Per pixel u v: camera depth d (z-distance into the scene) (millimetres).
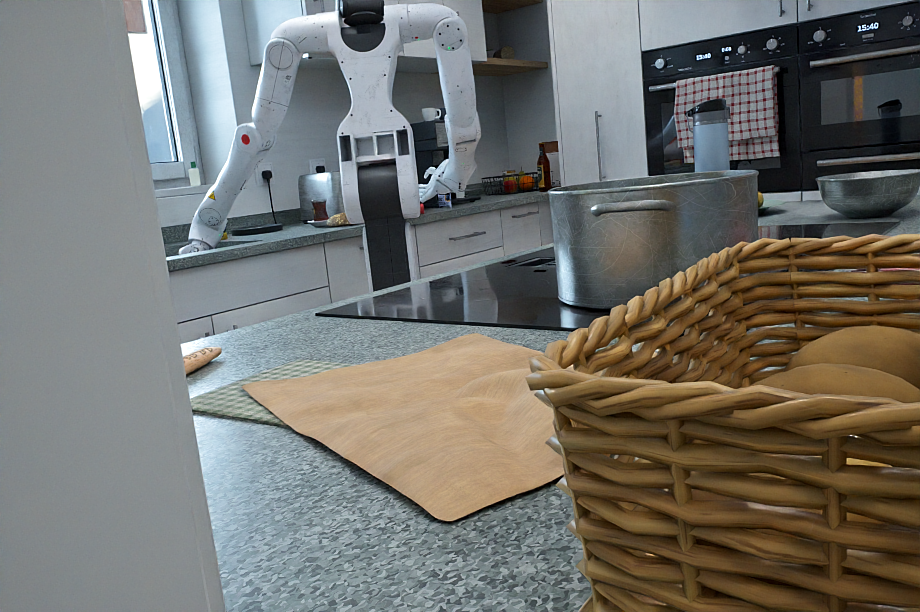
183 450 114
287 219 3105
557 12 3319
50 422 93
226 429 549
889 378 325
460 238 2975
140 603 103
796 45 2771
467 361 636
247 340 858
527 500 385
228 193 2329
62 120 93
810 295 468
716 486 224
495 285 1033
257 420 555
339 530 373
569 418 256
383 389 580
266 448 500
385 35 2062
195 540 109
